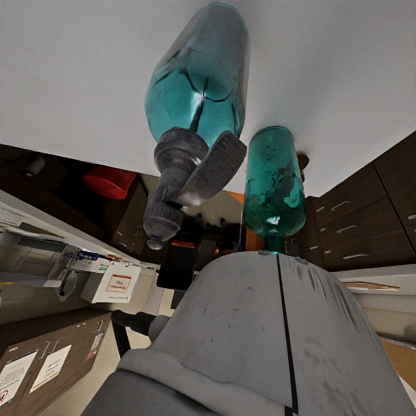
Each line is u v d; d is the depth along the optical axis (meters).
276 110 0.230
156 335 0.066
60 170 1.421
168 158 0.088
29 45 0.205
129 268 2.072
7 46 0.209
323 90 0.200
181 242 2.115
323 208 1.066
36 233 0.988
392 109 0.207
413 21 0.145
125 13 0.167
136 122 0.282
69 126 0.313
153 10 0.162
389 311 1.055
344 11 0.145
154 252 2.666
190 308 0.052
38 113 0.297
